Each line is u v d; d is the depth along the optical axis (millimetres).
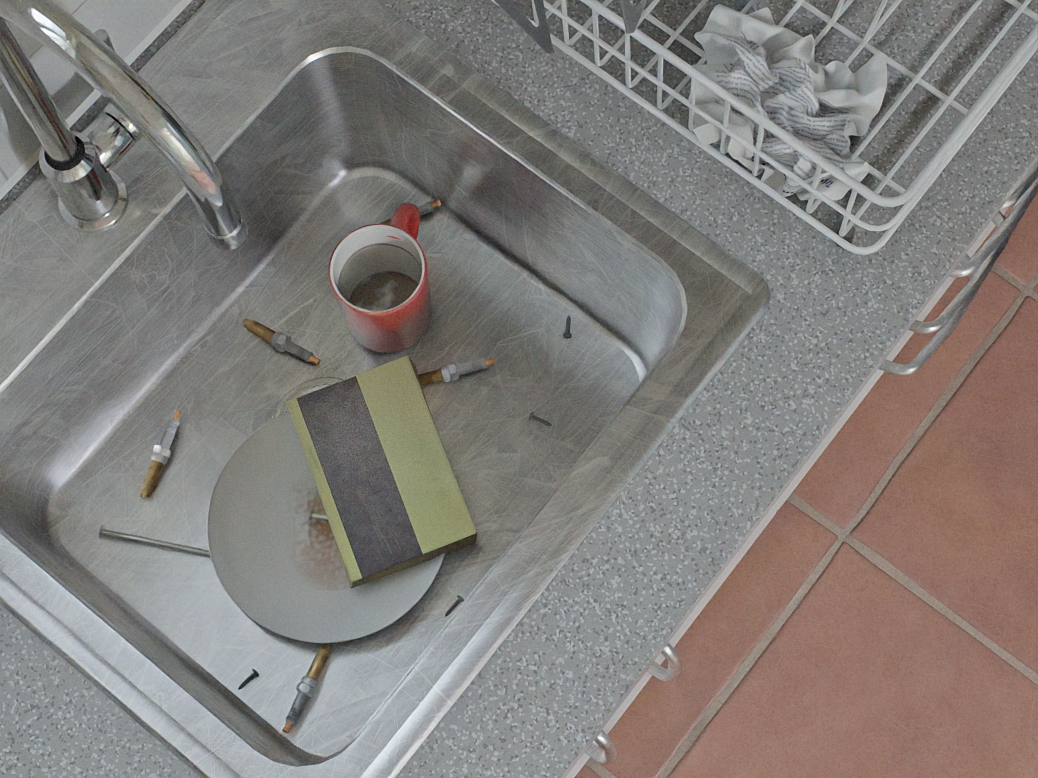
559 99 1336
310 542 1395
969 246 1313
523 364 1448
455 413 1435
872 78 1277
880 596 2132
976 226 1297
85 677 1198
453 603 1384
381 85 1383
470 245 1483
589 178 1312
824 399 1255
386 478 1383
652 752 2075
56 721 1189
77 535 1406
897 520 2162
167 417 1437
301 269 1478
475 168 1385
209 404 1441
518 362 1449
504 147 1323
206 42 1354
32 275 1293
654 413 1251
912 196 1173
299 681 1366
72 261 1296
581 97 1337
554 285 1462
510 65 1346
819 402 1255
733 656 2111
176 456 1426
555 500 1232
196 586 1391
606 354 1450
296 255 1483
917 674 2100
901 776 2062
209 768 1173
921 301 1279
